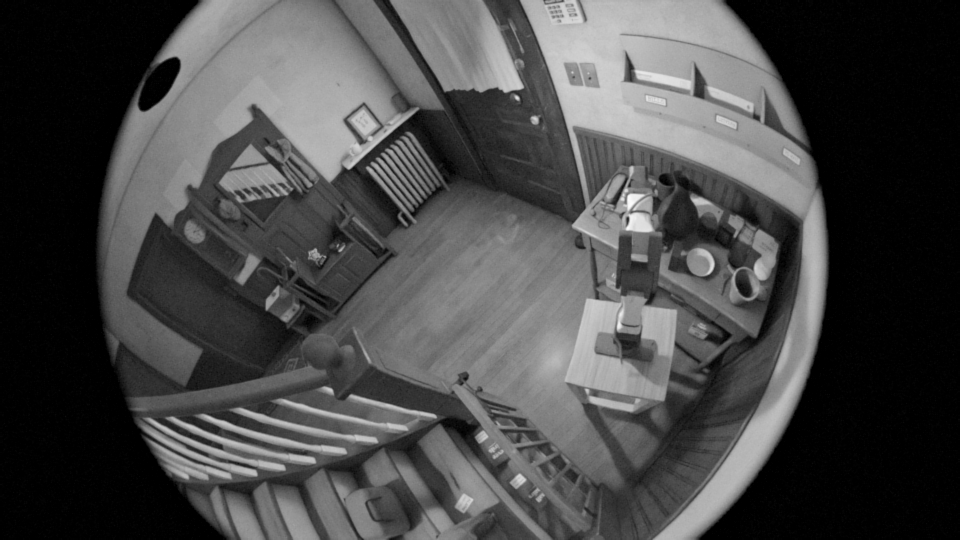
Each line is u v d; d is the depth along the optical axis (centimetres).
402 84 222.3
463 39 120.3
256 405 253.9
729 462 26.4
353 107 221.7
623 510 60.9
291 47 159.4
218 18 71.8
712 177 73.2
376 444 101.0
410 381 79.5
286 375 64.1
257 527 53.1
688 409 94.8
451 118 209.2
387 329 226.9
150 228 136.6
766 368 36.5
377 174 258.2
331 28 169.5
